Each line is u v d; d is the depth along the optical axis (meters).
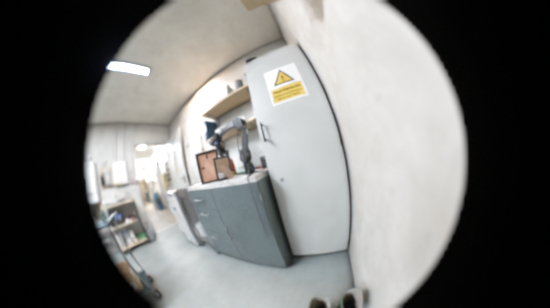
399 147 0.134
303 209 0.666
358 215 0.444
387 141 0.176
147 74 0.429
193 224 1.065
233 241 0.729
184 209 0.993
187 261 0.640
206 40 0.618
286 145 0.660
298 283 0.457
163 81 0.802
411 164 0.100
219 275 0.556
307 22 0.213
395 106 0.112
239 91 0.952
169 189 2.339
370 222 0.294
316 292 0.331
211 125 1.233
